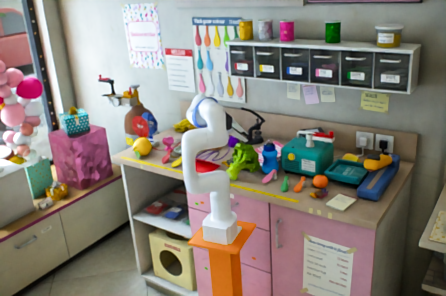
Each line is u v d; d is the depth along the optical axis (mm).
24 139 2966
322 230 1783
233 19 2371
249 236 1846
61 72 3270
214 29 2461
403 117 2037
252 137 2401
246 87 2478
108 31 2957
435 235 1547
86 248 3113
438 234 1551
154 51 2779
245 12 2326
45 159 2957
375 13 1957
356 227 1689
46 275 2863
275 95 2389
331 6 2059
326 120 2266
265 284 2066
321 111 2265
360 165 1945
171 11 2601
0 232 2547
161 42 2723
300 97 2307
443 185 1963
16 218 2669
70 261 3011
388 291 2057
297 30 2195
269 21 2150
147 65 2853
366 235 1675
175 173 2132
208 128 1653
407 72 1880
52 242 2798
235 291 1921
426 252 2188
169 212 2491
